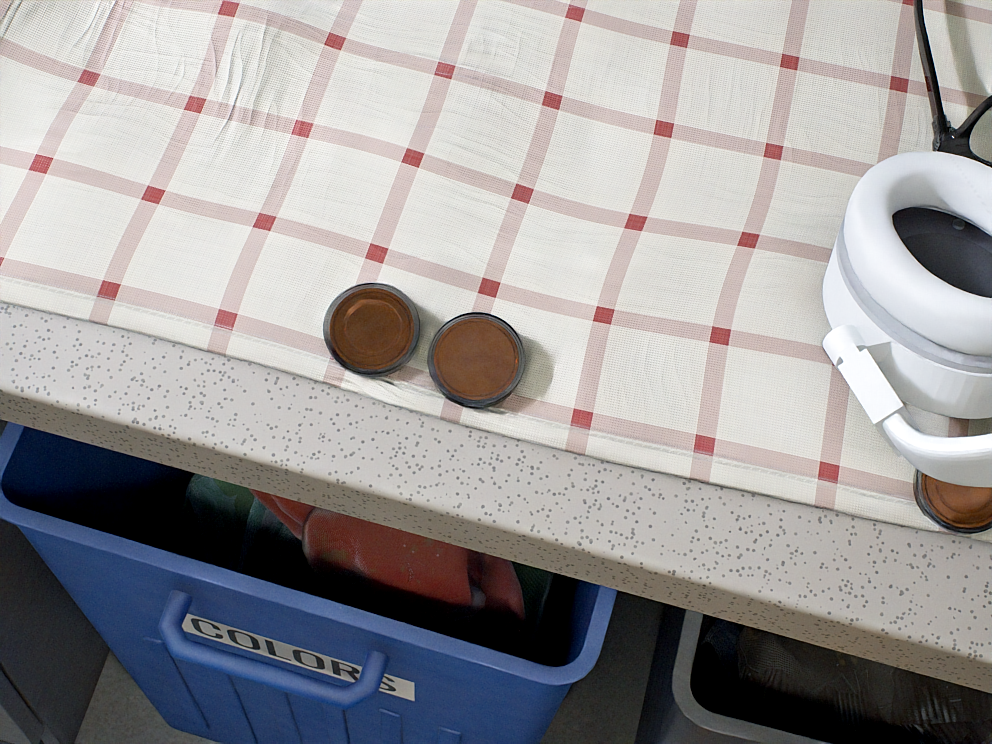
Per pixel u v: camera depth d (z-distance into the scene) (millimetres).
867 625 603
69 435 646
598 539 610
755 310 651
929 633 602
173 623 993
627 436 625
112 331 634
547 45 699
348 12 699
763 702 1111
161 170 662
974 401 590
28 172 657
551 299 649
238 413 623
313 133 674
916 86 700
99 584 1071
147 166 662
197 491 1262
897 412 558
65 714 1419
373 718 1194
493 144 677
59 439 1056
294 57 686
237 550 1250
